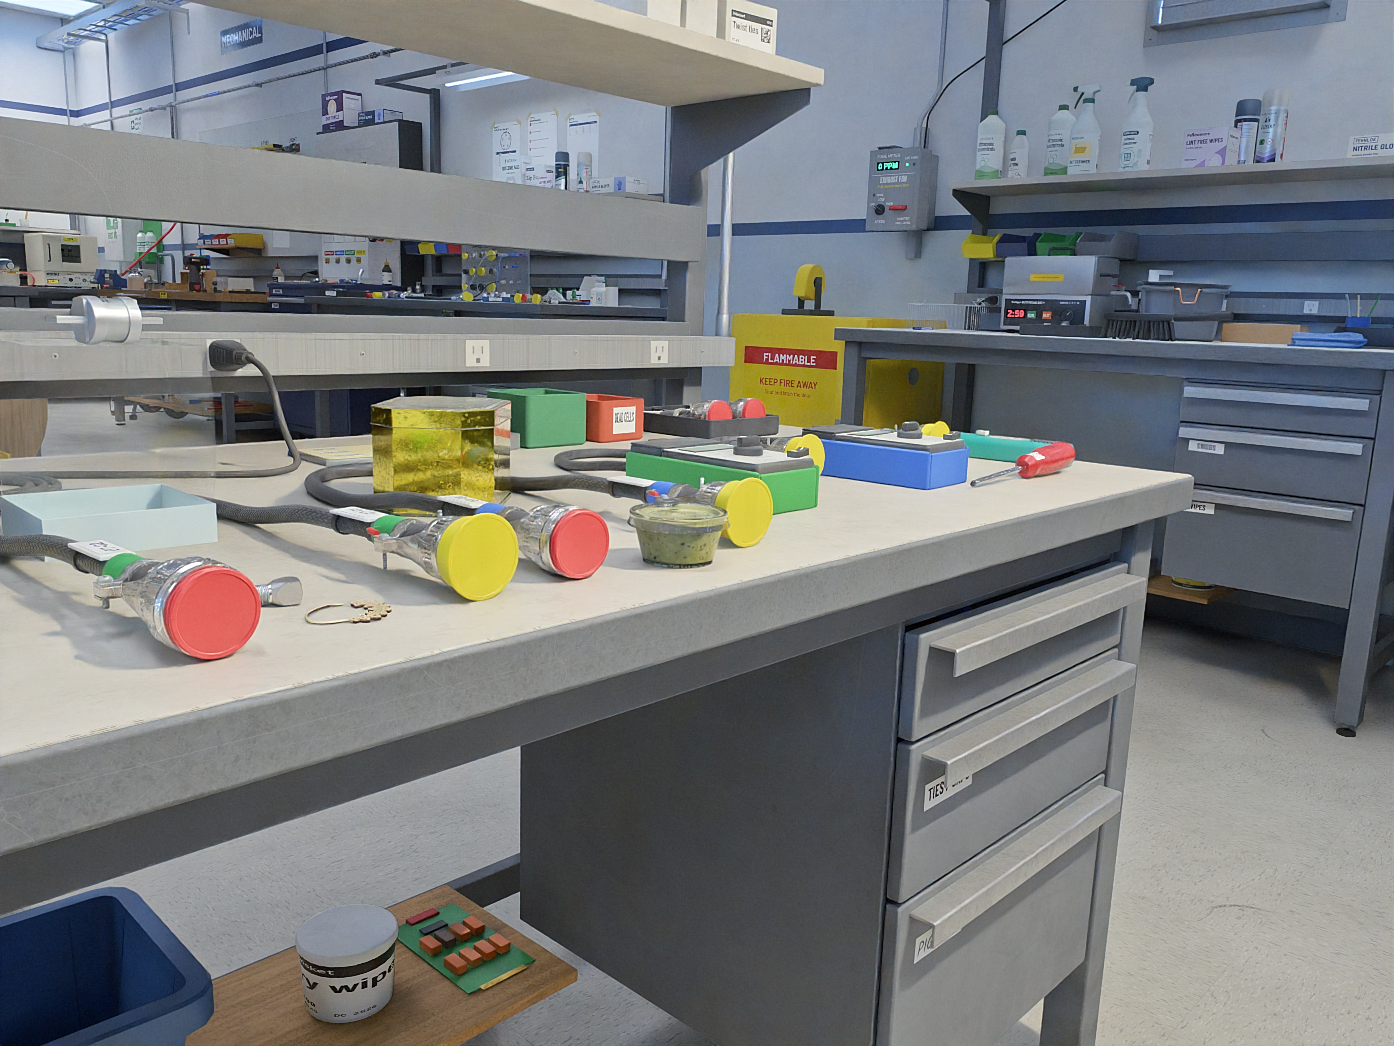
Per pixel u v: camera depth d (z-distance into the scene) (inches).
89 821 16.00
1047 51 137.87
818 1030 40.01
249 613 19.47
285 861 70.35
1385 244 113.14
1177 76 127.74
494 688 21.09
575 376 57.18
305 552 27.46
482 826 75.94
